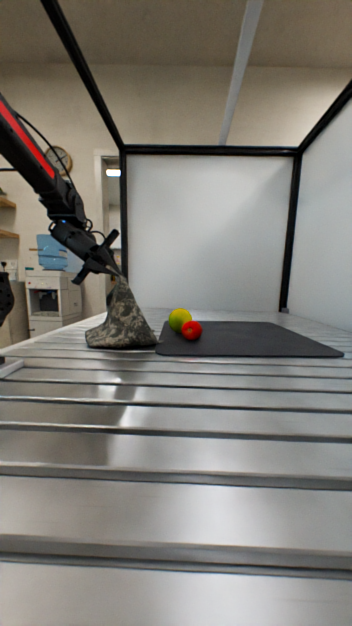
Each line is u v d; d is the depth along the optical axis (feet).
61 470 0.494
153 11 4.436
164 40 4.962
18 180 6.031
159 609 0.280
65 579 0.306
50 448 0.543
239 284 3.432
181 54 5.256
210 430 0.627
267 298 3.458
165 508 0.406
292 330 2.056
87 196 6.073
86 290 6.512
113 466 0.495
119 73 5.570
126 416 0.679
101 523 0.378
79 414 0.683
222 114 5.687
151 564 0.351
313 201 2.725
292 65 5.449
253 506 0.414
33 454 0.523
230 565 0.352
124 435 0.595
